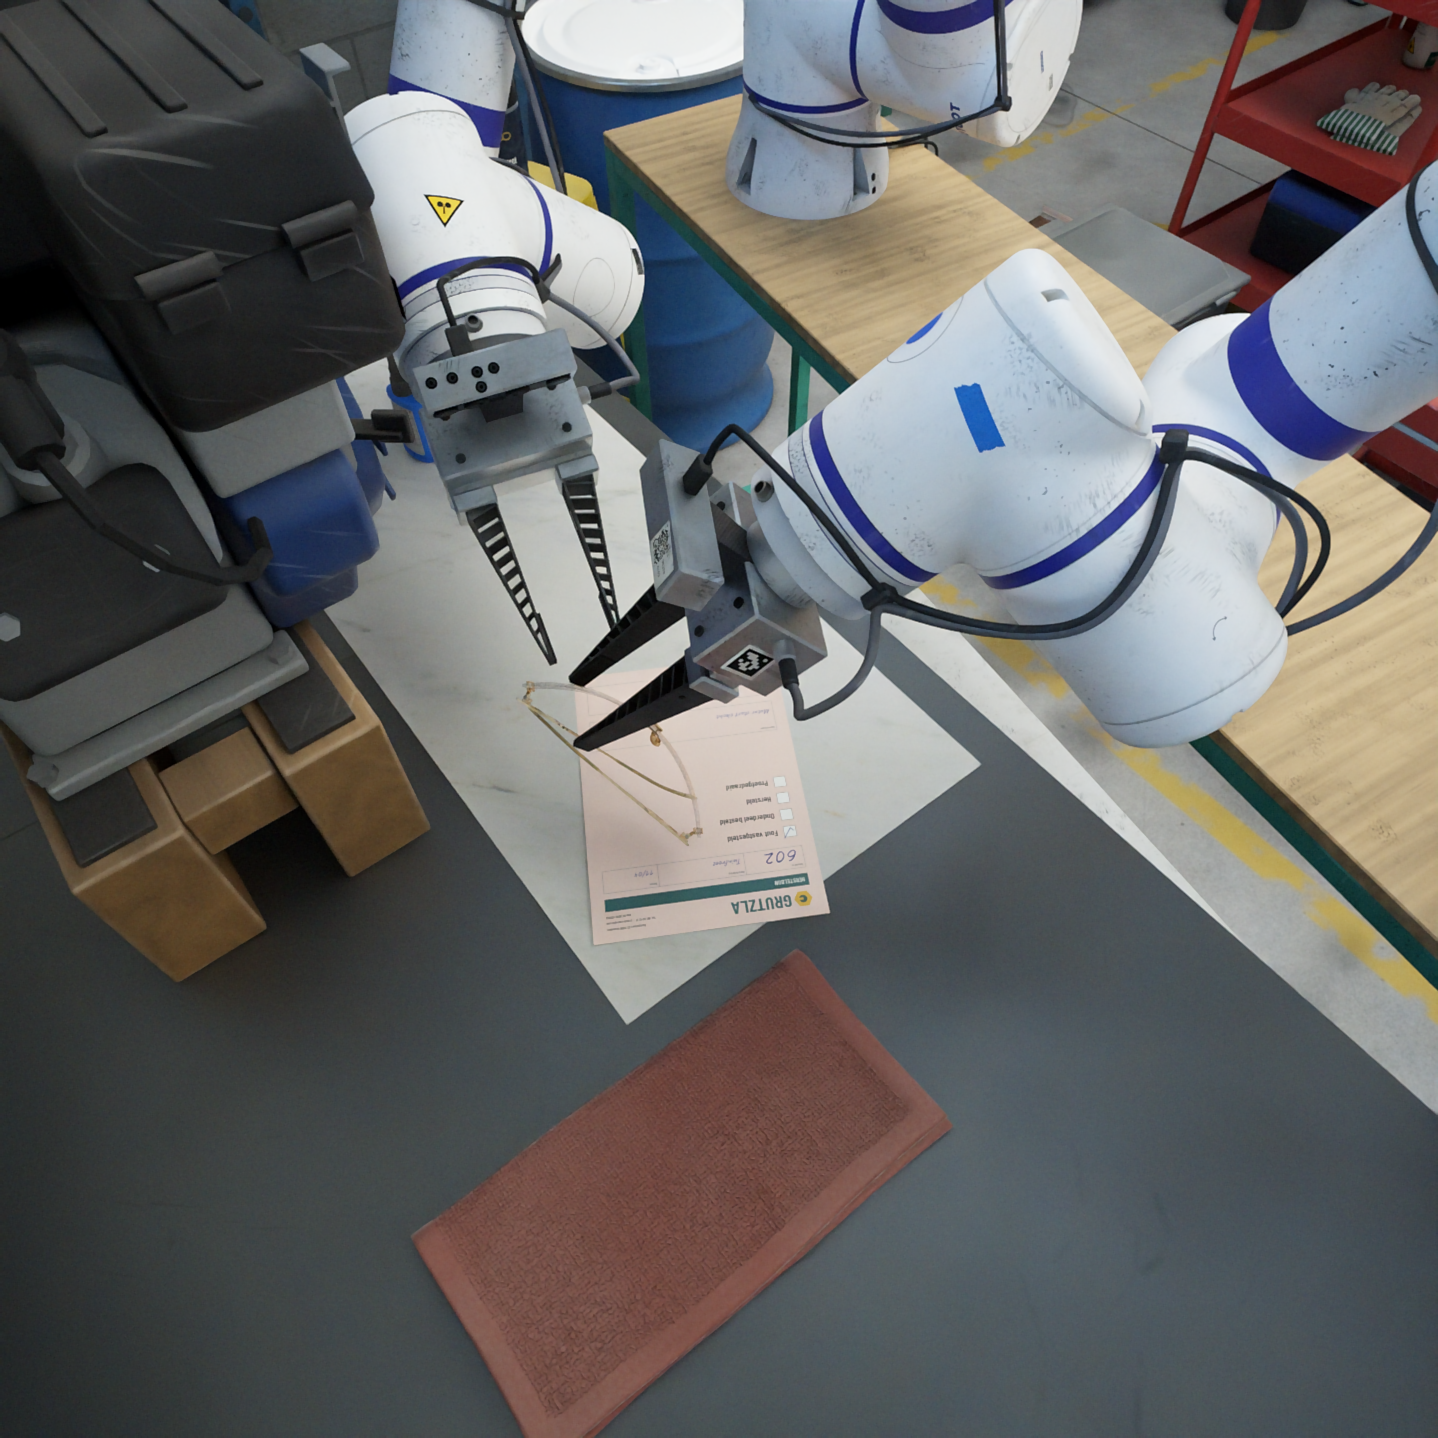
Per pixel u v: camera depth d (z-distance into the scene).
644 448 0.919
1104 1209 0.560
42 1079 0.605
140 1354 0.525
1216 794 1.754
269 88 0.322
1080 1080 0.599
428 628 0.799
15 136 0.315
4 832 0.700
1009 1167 0.572
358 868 0.674
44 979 0.640
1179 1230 0.553
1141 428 0.451
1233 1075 0.600
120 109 0.315
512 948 0.649
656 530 0.516
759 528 0.542
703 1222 0.549
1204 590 0.479
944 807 0.705
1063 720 1.844
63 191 0.302
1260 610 0.497
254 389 0.368
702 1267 0.536
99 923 0.661
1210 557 0.481
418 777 0.722
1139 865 0.678
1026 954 0.644
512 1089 0.599
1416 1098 0.592
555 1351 0.516
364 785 0.624
